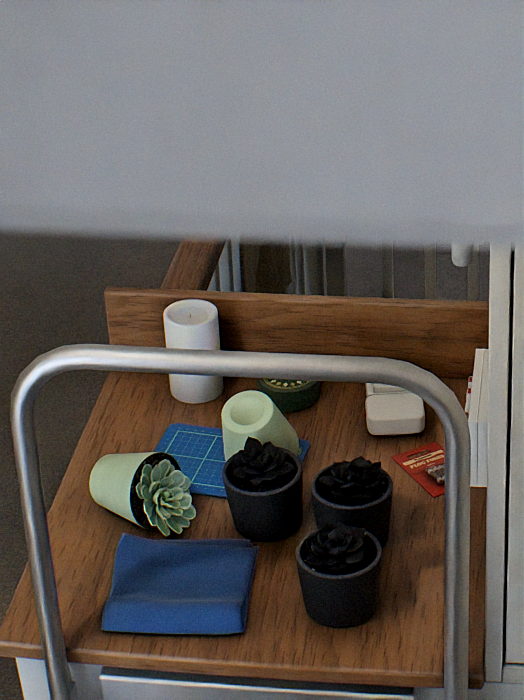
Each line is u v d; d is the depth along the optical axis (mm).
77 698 1756
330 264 3688
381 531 1872
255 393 1971
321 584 1734
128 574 1815
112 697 1728
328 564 1737
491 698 1736
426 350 2191
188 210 256
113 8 242
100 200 255
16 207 257
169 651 1721
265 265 2919
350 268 4353
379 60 244
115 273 4303
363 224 256
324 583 1731
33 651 1720
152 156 252
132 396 2154
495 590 1671
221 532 1908
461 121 247
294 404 2128
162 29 243
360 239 273
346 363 1555
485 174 251
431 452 2060
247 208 255
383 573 1851
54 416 3714
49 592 1664
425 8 240
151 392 2164
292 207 255
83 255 4384
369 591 1755
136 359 1559
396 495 1982
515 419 1582
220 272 2735
